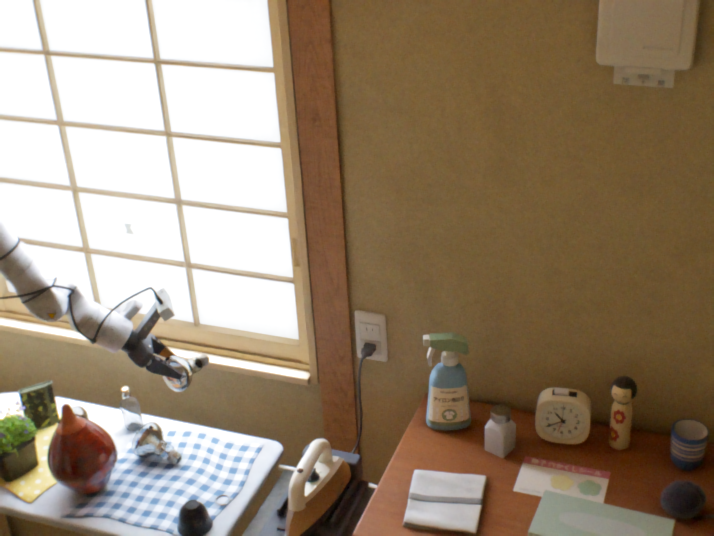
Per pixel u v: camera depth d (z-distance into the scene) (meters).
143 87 2.195
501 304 2.094
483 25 1.831
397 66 1.925
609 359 2.068
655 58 1.723
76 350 2.593
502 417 2.014
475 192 1.994
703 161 1.810
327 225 2.139
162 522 2.063
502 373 2.175
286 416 2.451
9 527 3.056
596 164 1.881
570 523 1.817
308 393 2.391
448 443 2.099
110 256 2.438
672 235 1.896
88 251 2.455
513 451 2.068
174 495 2.130
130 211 2.371
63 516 2.091
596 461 2.030
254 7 2.016
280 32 1.964
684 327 1.977
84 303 2.092
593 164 1.883
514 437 2.060
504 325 2.116
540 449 2.069
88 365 2.604
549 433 2.078
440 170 1.997
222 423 2.537
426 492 1.967
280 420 2.464
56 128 2.330
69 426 2.070
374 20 1.897
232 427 2.531
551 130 1.880
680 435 2.013
